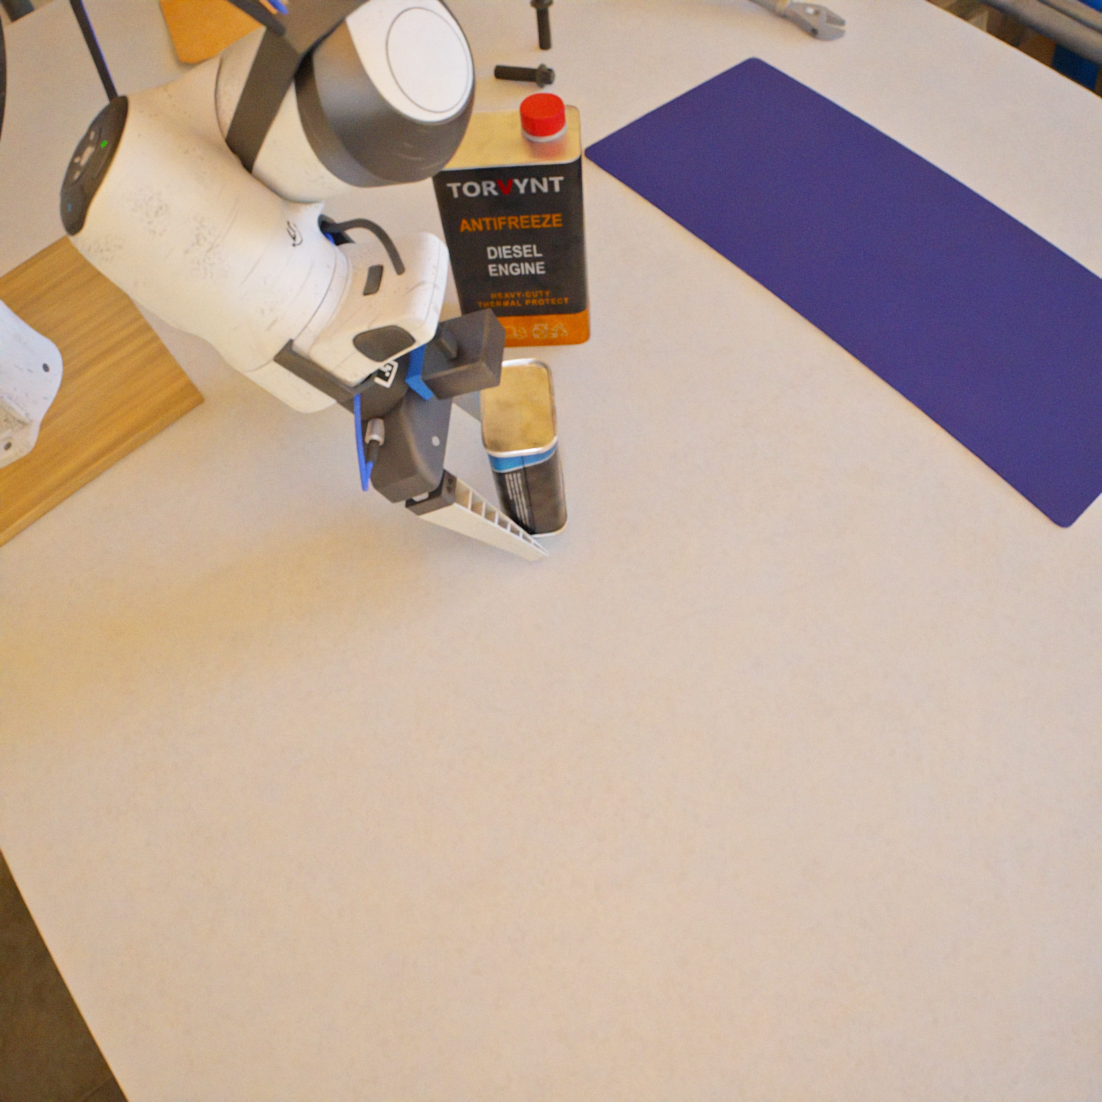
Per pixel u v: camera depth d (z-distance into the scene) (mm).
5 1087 1202
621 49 950
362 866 574
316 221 470
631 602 646
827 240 790
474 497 581
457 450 715
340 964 547
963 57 917
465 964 543
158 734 624
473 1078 511
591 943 543
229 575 679
